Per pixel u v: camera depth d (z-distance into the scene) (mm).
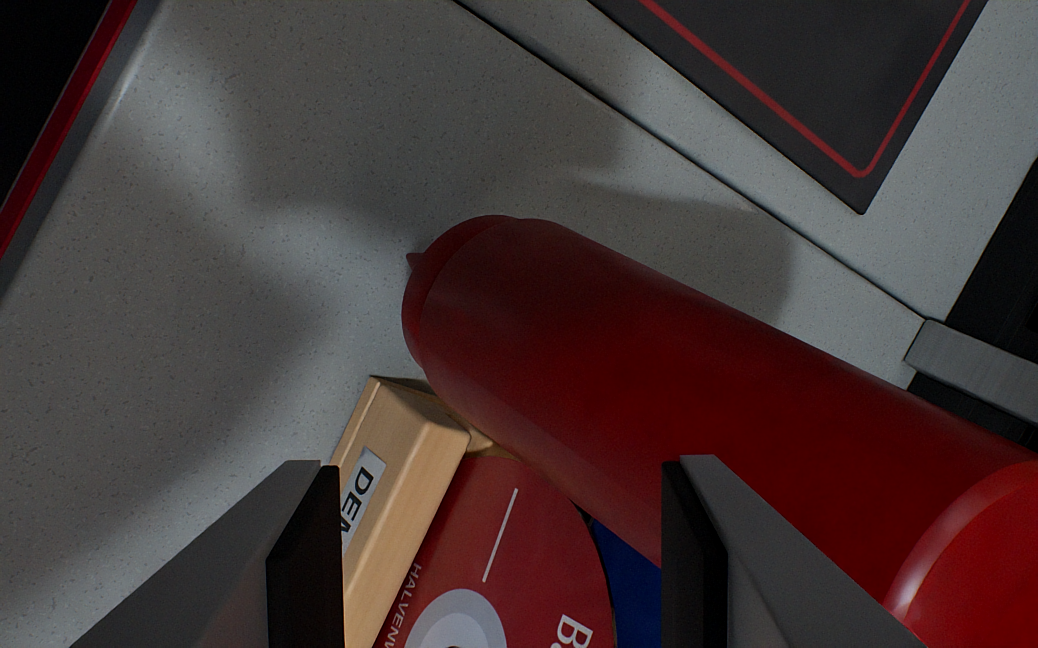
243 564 103
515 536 348
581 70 393
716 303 277
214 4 328
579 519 332
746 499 121
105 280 336
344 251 370
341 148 359
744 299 462
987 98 496
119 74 324
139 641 86
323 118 353
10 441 336
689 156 430
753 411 237
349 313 378
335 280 372
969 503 204
